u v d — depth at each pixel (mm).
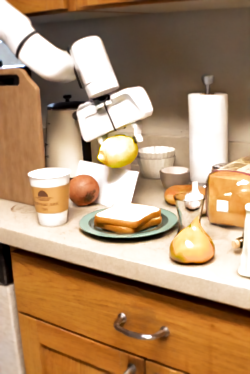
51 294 1126
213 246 910
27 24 1211
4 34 1236
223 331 882
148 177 1496
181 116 1549
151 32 1541
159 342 974
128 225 1032
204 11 1424
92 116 1260
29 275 1156
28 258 1144
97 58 1201
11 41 1208
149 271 919
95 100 1726
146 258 943
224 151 1367
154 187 1406
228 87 1438
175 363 963
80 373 1138
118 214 1076
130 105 1181
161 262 922
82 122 1280
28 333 1211
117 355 1050
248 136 1437
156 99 1586
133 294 984
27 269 1155
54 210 1120
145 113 1168
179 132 1566
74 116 1370
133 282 998
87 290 1056
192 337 925
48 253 1066
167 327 954
